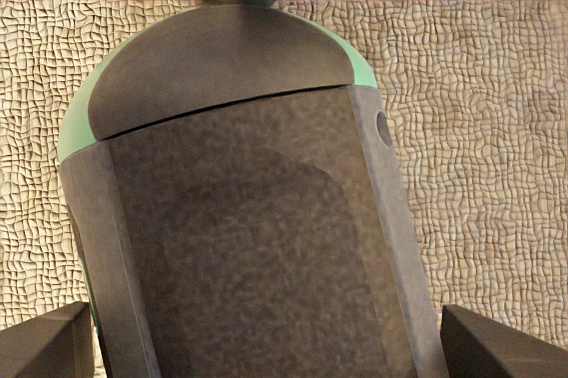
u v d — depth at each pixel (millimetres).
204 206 120
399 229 127
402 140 159
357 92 126
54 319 134
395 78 159
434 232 159
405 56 159
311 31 127
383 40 159
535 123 161
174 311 120
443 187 159
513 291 160
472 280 159
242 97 119
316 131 121
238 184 119
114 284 124
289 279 120
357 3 159
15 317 151
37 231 152
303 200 121
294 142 120
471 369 131
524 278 160
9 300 151
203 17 126
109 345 127
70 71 153
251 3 139
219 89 119
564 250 161
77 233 130
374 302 122
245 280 120
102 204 124
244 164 119
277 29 124
